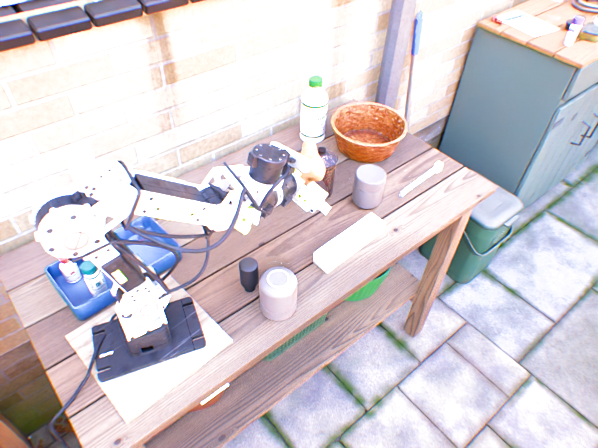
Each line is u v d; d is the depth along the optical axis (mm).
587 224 2399
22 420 1545
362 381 1772
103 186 641
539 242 2301
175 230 1191
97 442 832
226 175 816
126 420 851
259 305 1042
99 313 1015
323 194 941
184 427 1380
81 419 859
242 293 1063
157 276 873
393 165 1404
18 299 1033
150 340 905
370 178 1206
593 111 2138
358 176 1206
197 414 1407
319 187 952
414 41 1699
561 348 1899
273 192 871
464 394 1749
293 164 891
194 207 751
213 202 793
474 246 1920
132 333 867
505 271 2166
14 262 1104
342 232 1157
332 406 1701
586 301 2065
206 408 1420
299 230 1205
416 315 1812
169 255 1076
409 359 1842
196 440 1355
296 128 1521
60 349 953
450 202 1298
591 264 2214
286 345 1541
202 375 924
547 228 2370
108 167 692
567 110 1872
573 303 2056
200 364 930
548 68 1784
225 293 1061
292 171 918
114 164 696
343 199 1303
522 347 1894
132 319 843
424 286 1691
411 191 1325
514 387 1776
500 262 2203
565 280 2142
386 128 1485
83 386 902
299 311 1035
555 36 1831
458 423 1675
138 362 919
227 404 1431
